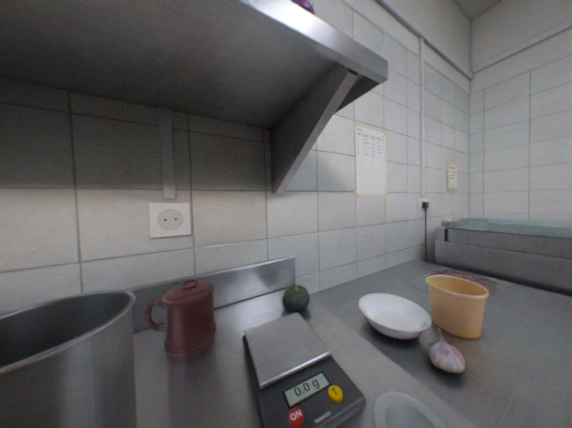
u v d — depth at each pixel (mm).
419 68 988
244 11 184
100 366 135
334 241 695
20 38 238
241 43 255
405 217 940
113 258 384
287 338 320
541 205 1095
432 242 1091
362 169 765
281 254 581
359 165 755
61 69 293
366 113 778
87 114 361
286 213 589
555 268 624
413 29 933
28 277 326
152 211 407
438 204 1124
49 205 337
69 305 182
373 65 274
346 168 722
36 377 109
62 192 345
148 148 409
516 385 305
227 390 263
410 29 932
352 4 727
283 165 480
